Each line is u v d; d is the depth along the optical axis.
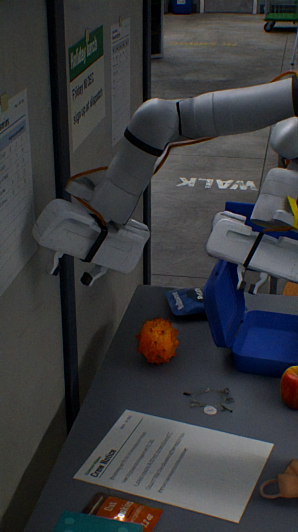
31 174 1.348
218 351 1.708
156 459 1.369
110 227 1.362
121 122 2.019
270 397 1.544
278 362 1.587
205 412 1.495
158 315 1.863
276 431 1.443
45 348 1.506
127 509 1.224
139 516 1.215
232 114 1.236
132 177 1.294
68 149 1.515
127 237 1.370
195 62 9.386
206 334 1.777
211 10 13.974
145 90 2.275
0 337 1.258
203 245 4.206
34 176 1.368
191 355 1.693
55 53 1.399
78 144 1.630
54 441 1.615
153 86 8.096
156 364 1.660
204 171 5.414
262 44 10.637
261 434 1.435
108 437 1.427
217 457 1.373
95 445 1.408
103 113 1.823
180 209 4.721
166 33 11.682
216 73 8.730
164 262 4.005
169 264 3.981
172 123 1.256
